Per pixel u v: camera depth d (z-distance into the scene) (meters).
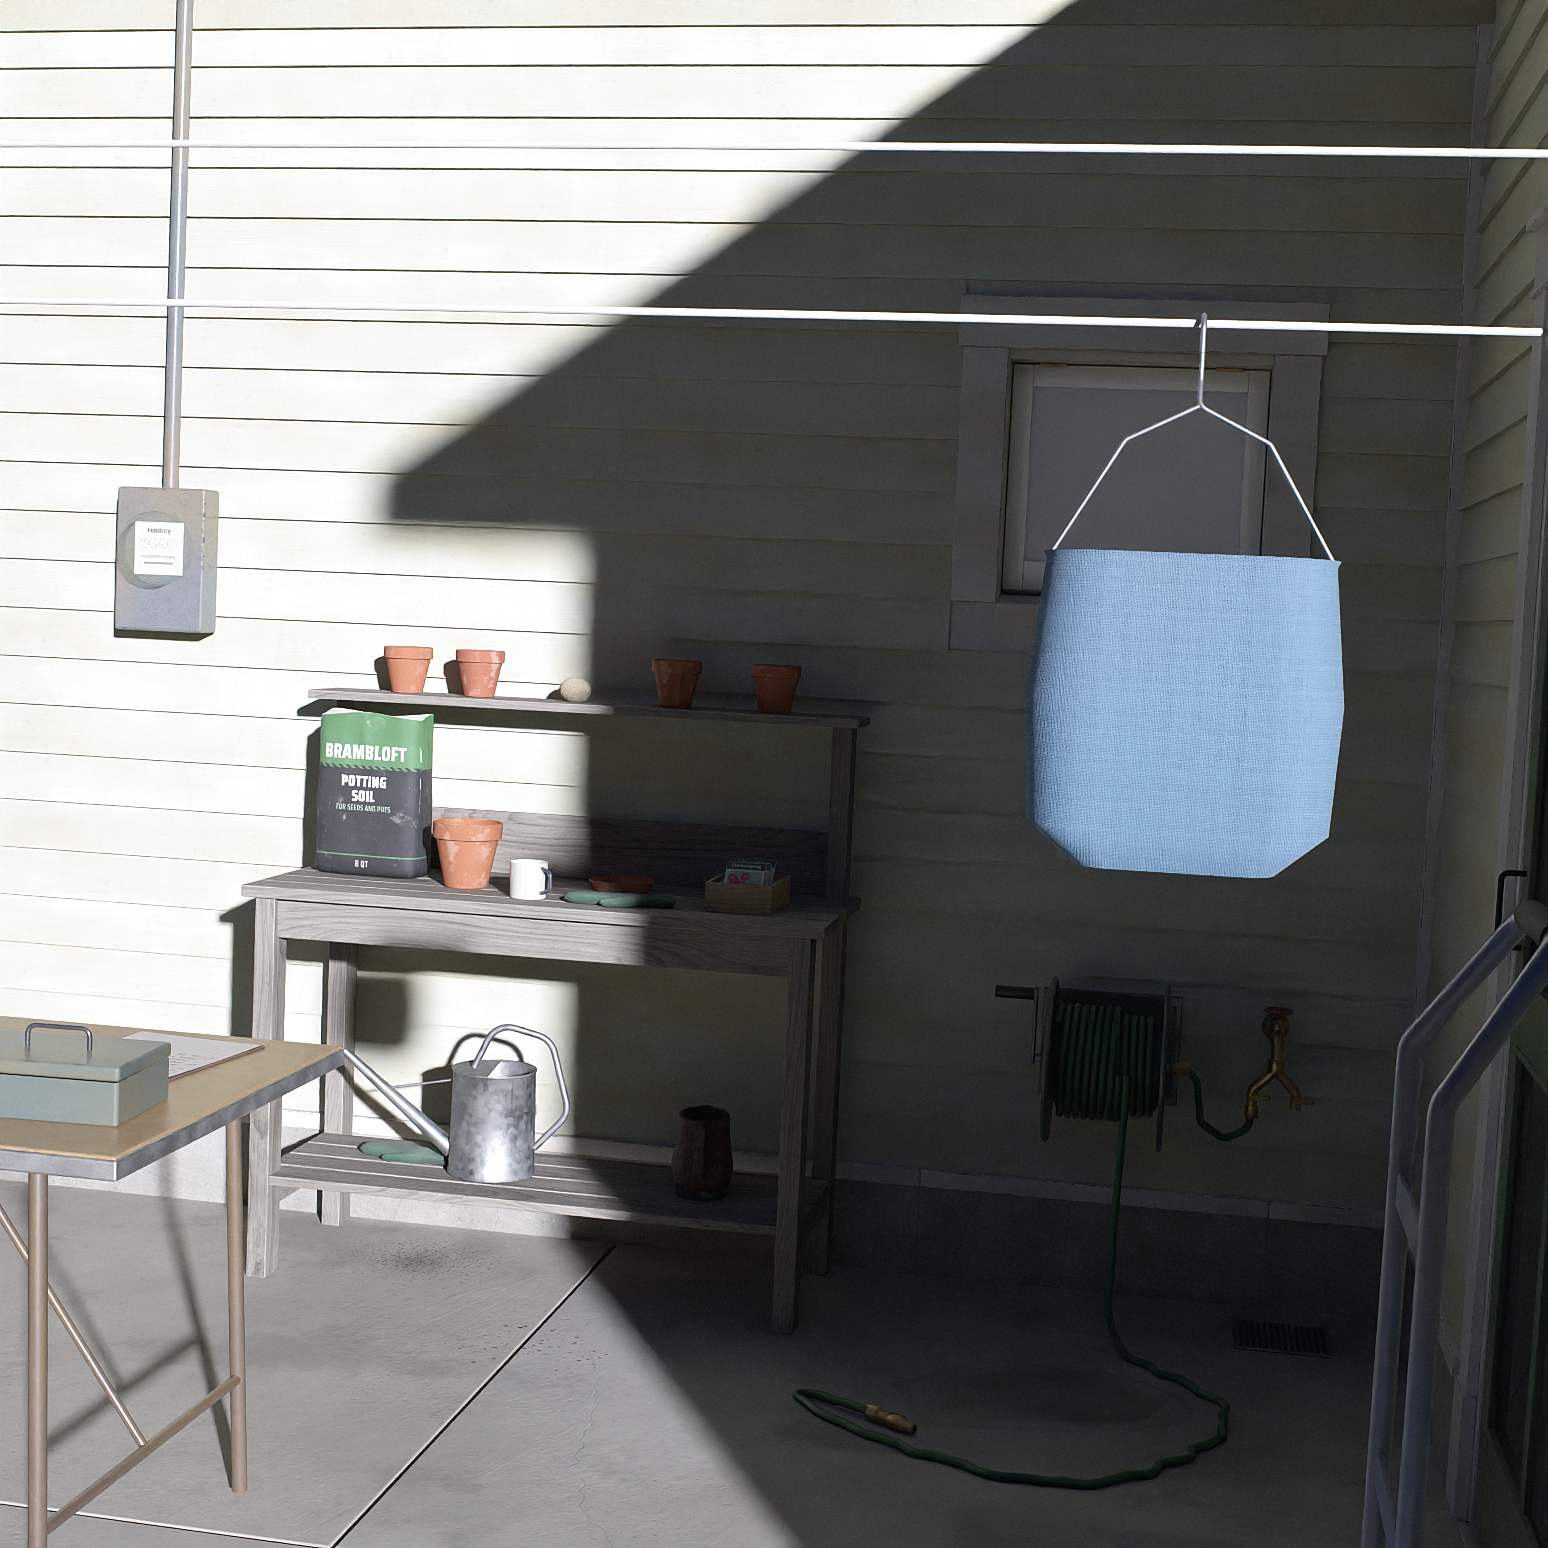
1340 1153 4.743
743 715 4.716
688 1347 4.361
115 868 5.232
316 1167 4.750
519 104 4.922
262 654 5.122
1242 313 4.641
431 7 4.947
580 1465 3.738
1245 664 1.479
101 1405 3.902
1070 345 4.712
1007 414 4.795
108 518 5.180
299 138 5.028
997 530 4.771
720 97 4.838
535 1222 5.078
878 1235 4.928
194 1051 3.399
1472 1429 3.661
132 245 5.119
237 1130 3.468
